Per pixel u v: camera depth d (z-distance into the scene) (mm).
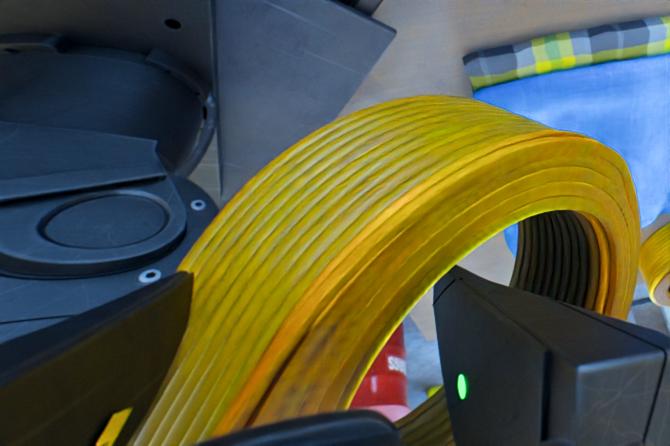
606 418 70
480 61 348
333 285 96
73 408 79
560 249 212
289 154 132
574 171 150
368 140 134
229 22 255
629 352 74
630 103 383
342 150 130
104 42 239
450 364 115
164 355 99
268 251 111
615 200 177
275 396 92
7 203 176
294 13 262
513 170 127
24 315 167
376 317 106
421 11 322
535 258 224
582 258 204
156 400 108
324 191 119
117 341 83
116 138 202
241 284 109
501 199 127
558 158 142
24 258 169
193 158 237
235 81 281
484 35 348
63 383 75
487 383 94
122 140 202
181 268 120
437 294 130
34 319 167
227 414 91
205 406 99
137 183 194
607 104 384
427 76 360
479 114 153
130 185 193
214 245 119
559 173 144
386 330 110
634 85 369
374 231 103
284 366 92
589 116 402
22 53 229
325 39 278
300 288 101
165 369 101
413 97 159
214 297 110
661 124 423
